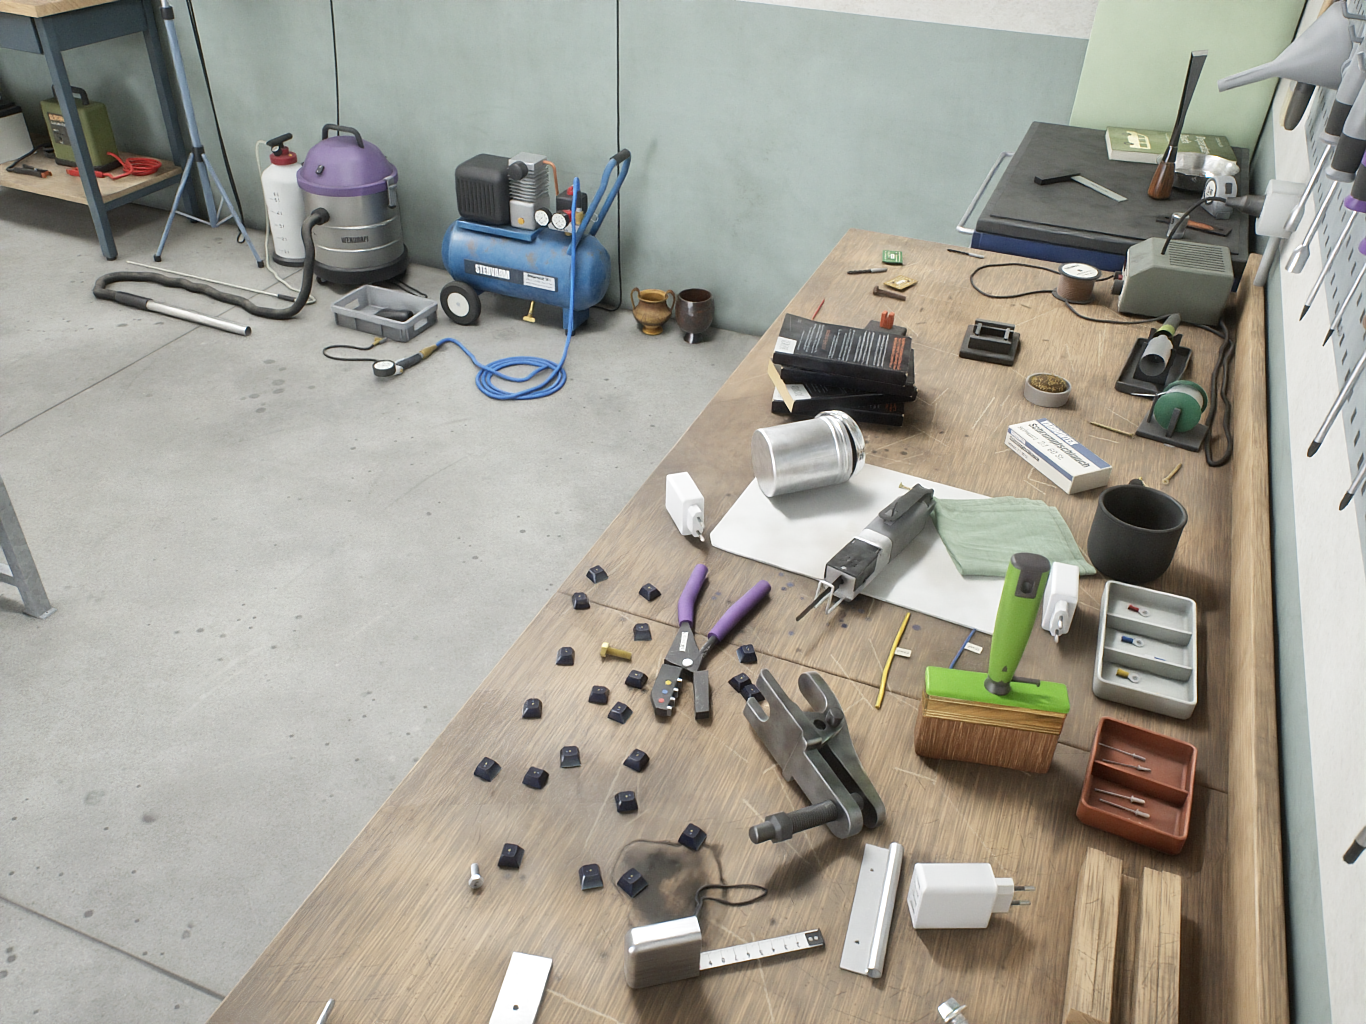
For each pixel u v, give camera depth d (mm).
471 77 3666
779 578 1239
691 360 3599
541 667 1111
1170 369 1672
